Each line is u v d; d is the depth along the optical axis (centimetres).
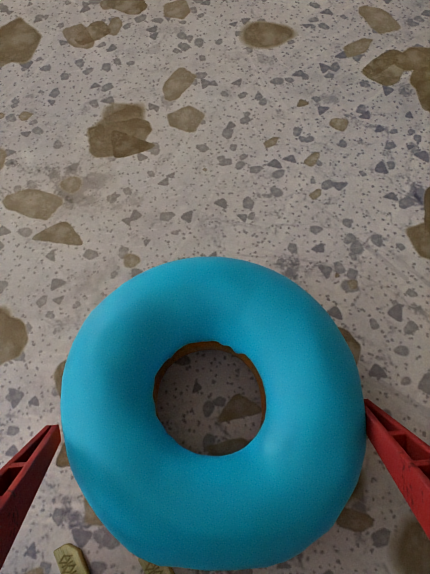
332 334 14.0
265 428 13.6
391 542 14.3
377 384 16.4
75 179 21.2
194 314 14.4
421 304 17.6
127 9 26.2
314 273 18.4
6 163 21.8
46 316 18.3
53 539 14.9
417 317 17.4
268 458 12.8
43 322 18.2
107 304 14.8
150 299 14.4
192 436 16.0
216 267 14.9
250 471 12.7
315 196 20.0
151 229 19.8
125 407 13.2
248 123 22.0
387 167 20.5
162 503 12.1
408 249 18.6
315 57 23.7
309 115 22.0
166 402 16.6
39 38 25.6
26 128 22.7
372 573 14.0
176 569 14.3
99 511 12.5
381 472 15.2
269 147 21.3
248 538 11.8
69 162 21.6
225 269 14.8
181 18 25.6
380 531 14.5
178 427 16.2
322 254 18.8
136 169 21.2
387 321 17.4
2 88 24.1
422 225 19.1
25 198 20.9
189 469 12.7
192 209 20.1
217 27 25.1
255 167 20.9
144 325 14.2
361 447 13.1
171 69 23.9
